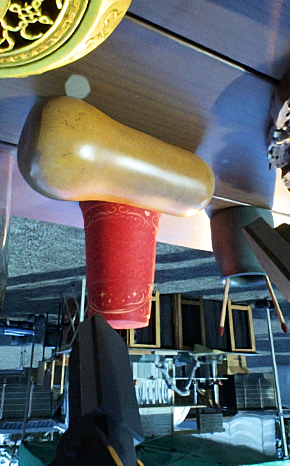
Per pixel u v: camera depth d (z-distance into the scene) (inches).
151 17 6.48
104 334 4.74
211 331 168.61
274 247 4.05
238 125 9.23
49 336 242.13
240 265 12.82
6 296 171.69
